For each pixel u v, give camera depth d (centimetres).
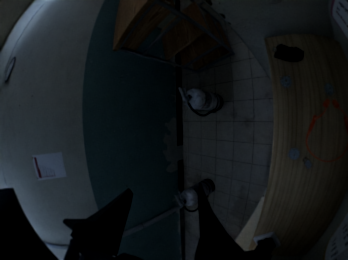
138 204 129.7
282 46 24.0
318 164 21.6
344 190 12.2
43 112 66.8
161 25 140.7
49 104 70.3
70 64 78.7
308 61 21.3
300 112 25.1
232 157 128.3
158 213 149.2
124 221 11.6
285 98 27.5
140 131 131.9
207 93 113.8
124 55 113.2
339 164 16.4
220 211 139.5
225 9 23.4
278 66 27.5
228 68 123.5
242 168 120.9
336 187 15.8
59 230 62.1
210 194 149.1
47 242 34.4
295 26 21.5
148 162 139.5
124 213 12.0
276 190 29.6
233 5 21.4
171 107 160.0
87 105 94.0
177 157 170.3
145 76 132.3
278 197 29.0
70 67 79.2
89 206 92.2
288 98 26.9
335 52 12.8
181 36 101.0
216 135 140.1
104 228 9.2
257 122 109.0
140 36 78.5
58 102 75.9
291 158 26.5
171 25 71.8
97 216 9.5
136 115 128.0
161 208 152.6
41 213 52.3
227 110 129.1
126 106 119.9
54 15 44.4
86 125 94.4
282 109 28.3
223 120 133.1
